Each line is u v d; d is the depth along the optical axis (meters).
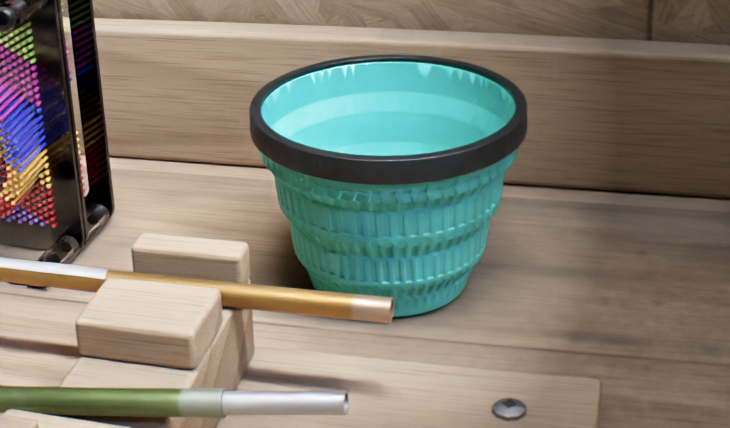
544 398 0.420
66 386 0.401
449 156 0.448
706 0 0.543
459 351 0.473
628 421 0.420
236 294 0.430
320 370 0.452
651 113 0.553
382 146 0.548
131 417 0.382
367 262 0.482
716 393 0.426
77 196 0.561
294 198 0.489
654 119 0.553
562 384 0.425
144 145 0.657
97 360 0.413
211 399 0.363
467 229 0.475
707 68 0.535
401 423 0.417
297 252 0.514
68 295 0.543
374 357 0.476
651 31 0.558
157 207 0.611
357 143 0.549
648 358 0.454
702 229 0.534
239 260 0.439
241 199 0.610
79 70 0.572
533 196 0.581
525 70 0.568
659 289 0.495
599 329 0.475
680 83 0.542
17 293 0.549
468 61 0.576
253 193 0.614
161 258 0.449
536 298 0.501
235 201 0.609
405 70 0.541
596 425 0.404
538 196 0.581
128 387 0.397
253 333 0.501
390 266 0.480
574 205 0.569
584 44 0.559
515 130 0.464
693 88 0.541
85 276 0.450
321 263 0.497
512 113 0.493
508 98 0.498
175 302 0.414
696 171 0.555
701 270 0.504
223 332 0.425
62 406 0.380
